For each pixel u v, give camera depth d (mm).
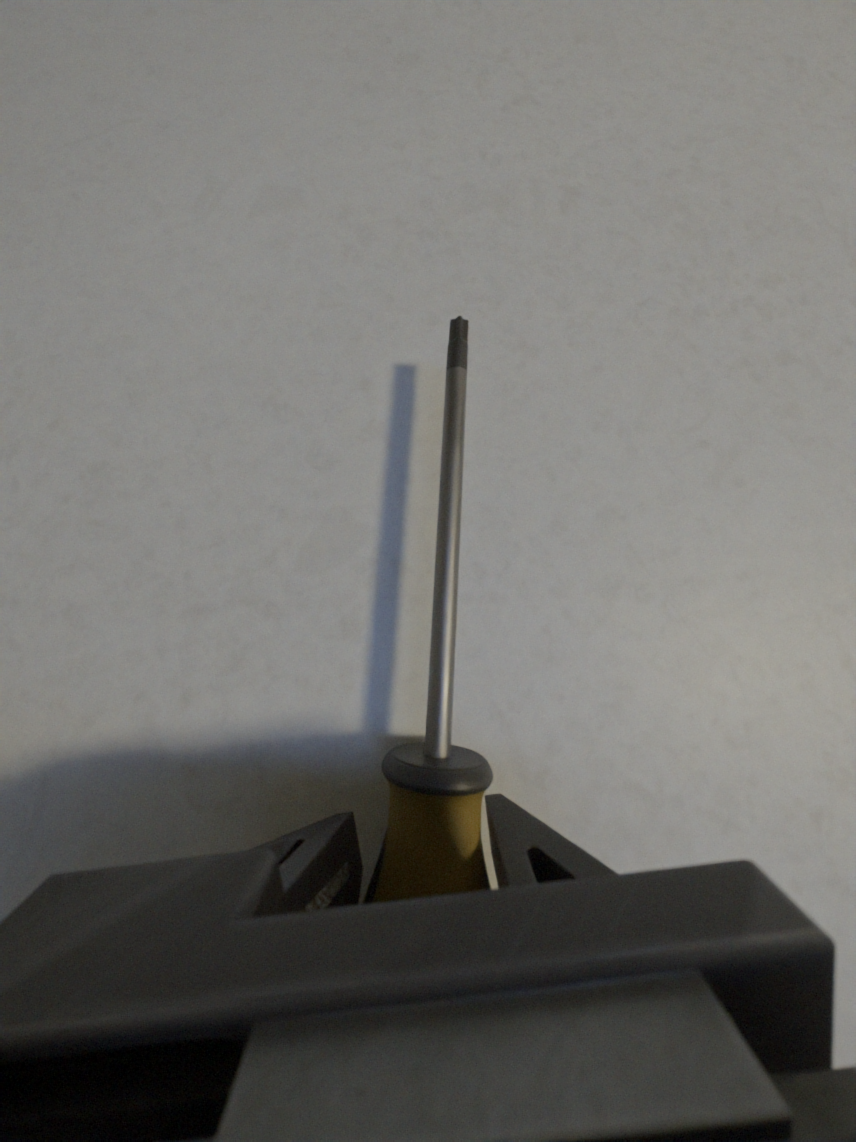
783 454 118
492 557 112
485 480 117
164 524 116
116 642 108
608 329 128
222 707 104
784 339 127
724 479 116
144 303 133
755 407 121
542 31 161
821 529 112
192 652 107
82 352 129
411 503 116
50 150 150
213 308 133
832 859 94
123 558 114
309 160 147
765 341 127
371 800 99
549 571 111
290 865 58
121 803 99
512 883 65
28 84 158
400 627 108
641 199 140
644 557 111
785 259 134
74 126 153
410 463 119
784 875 94
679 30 160
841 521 113
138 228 141
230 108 153
